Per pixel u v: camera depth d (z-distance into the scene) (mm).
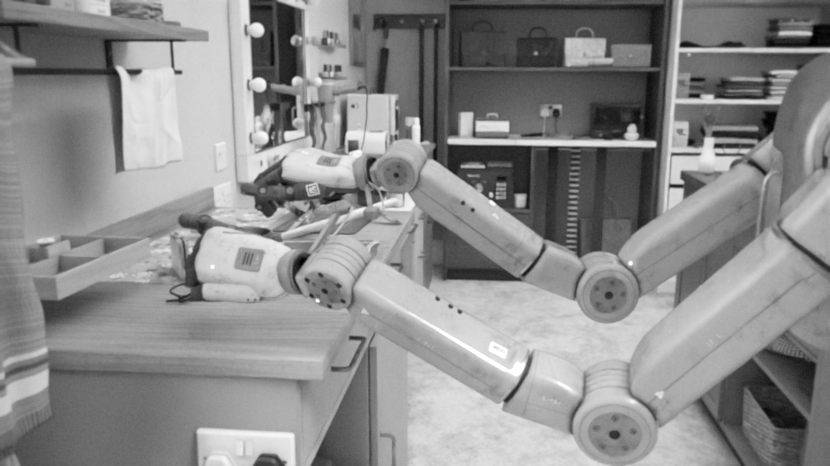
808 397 2041
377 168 1340
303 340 1141
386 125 4177
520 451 2673
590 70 4538
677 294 3265
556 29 4864
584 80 4917
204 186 2289
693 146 4499
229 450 1108
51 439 1142
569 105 4960
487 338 1053
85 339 1139
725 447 2709
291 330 1185
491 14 4880
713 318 931
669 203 4511
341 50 4231
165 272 1518
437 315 1045
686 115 4924
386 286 1043
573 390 1023
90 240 1393
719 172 3132
